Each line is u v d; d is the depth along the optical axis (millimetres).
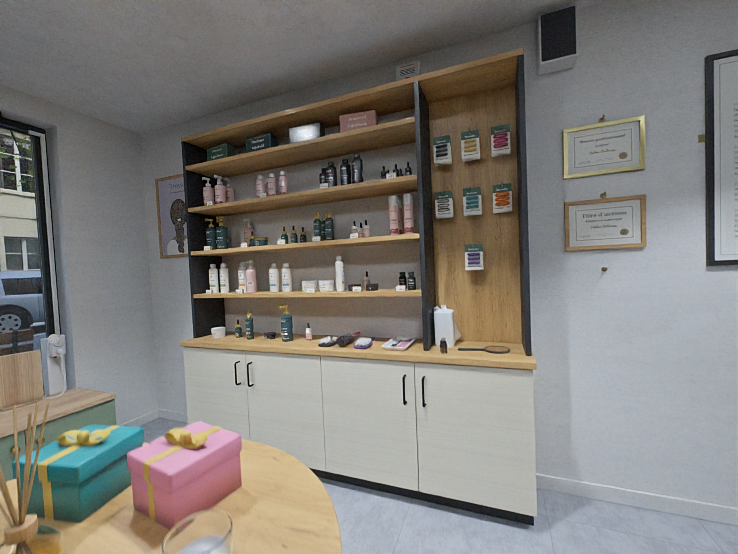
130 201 2550
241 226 2304
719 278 1378
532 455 1367
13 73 1802
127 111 2265
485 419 1430
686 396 1438
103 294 2358
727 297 1372
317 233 1876
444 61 1746
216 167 2102
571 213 1557
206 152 2281
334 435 1715
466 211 1666
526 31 1597
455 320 1774
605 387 1548
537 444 1668
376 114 1777
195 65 1801
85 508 568
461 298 1757
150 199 2632
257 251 2050
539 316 1636
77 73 1826
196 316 2170
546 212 1603
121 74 1852
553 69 1536
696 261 1403
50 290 2179
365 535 1423
